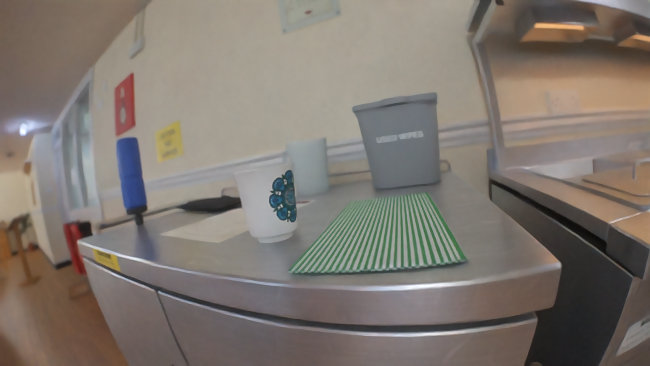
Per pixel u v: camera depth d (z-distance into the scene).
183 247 0.335
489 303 0.141
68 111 2.160
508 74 0.675
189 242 0.361
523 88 0.660
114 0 1.061
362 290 0.175
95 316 1.462
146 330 0.336
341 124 0.919
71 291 1.858
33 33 0.781
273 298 0.206
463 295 0.148
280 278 0.206
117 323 0.412
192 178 1.206
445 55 0.749
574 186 0.321
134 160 0.569
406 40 0.789
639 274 0.090
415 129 0.532
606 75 0.486
